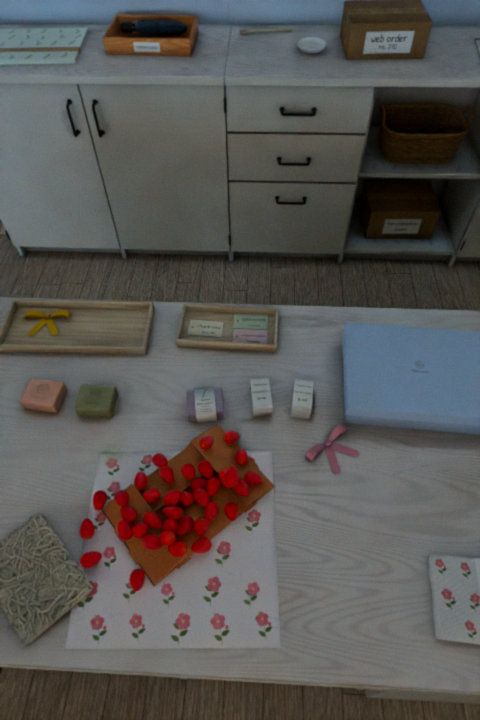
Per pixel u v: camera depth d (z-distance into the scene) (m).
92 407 0.902
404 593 0.739
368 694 1.253
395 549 0.776
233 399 0.941
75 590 0.737
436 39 1.794
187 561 0.769
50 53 1.744
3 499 0.833
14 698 1.356
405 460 0.863
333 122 1.775
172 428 0.906
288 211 2.086
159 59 1.733
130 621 0.722
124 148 1.897
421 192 2.251
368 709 1.330
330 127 1.790
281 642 0.704
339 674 0.680
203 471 0.826
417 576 0.752
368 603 0.732
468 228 2.120
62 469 0.863
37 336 1.031
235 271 2.311
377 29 1.635
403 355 0.915
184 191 2.035
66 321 1.054
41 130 1.856
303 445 0.882
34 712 1.337
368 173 1.972
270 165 1.922
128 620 0.723
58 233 2.244
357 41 1.664
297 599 0.736
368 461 0.863
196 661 0.692
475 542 0.780
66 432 0.905
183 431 0.902
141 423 0.913
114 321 1.052
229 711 1.332
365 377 0.888
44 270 2.334
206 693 1.356
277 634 0.710
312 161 1.900
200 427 0.907
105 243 2.277
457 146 1.952
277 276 2.288
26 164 1.973
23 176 2.017
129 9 1.879
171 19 1.826
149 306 1.066
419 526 0.796
